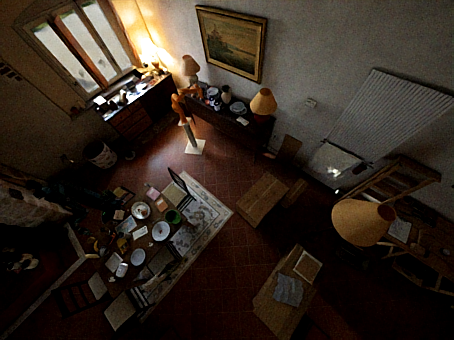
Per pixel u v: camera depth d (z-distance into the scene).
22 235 2.909
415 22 1.106
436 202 1.891
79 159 3.852
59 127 3.211
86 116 3.472
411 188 1.840
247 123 2.770
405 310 2.149
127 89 3.721
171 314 2.441
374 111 1.624
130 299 2.217
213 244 2.841
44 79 2.754
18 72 2.480
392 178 2.086
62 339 2.417
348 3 1.273
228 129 3.181
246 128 2.724
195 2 2.208
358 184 2.555
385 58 1.356
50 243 3.090
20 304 2.536
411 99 1.362
